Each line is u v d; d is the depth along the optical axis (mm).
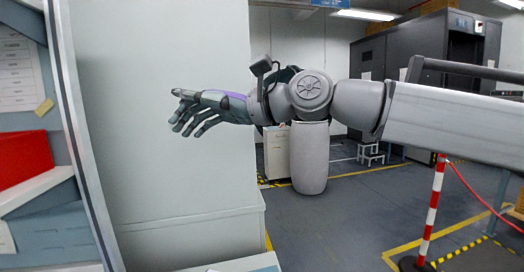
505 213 1441
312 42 4354
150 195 532
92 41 430
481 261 1200
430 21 2676
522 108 172
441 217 1737
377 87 236
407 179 2576
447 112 201
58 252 398
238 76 535
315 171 2215
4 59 311
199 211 578
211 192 576
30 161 307
